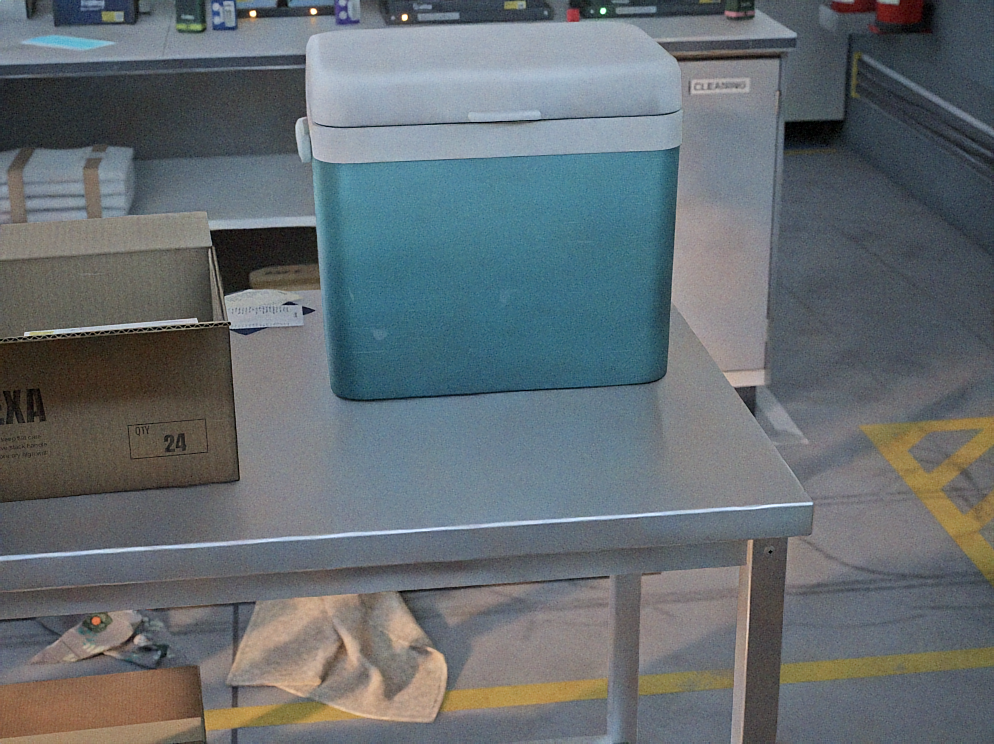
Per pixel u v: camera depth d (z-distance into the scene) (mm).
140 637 3038
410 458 1642
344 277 1724
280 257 4289
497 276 1742
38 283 1731
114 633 3065
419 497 1562
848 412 3997
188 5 3593
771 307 3827
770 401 4061
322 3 3800
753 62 3597
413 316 1746
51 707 2007
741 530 1547
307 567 1503
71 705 2010
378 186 1689
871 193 5735
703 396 1780
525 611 3144
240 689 2905
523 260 1739
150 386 1545
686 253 3732
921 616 3114
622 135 1701
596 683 2911
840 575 3261
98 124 4109
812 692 2881
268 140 4178
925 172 5566
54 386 1528
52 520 1525
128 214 3716
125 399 1545
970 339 4439
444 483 1590
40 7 3938
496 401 1773
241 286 4303
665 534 1538
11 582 1470
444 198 1703
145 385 1544
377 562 1510
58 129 4101
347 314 1739
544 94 1678
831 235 5297
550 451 1655
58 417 1538
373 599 3156
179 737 1945
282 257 4290
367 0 3986
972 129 5100
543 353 1781
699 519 1537
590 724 2797
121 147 3797
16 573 1468
